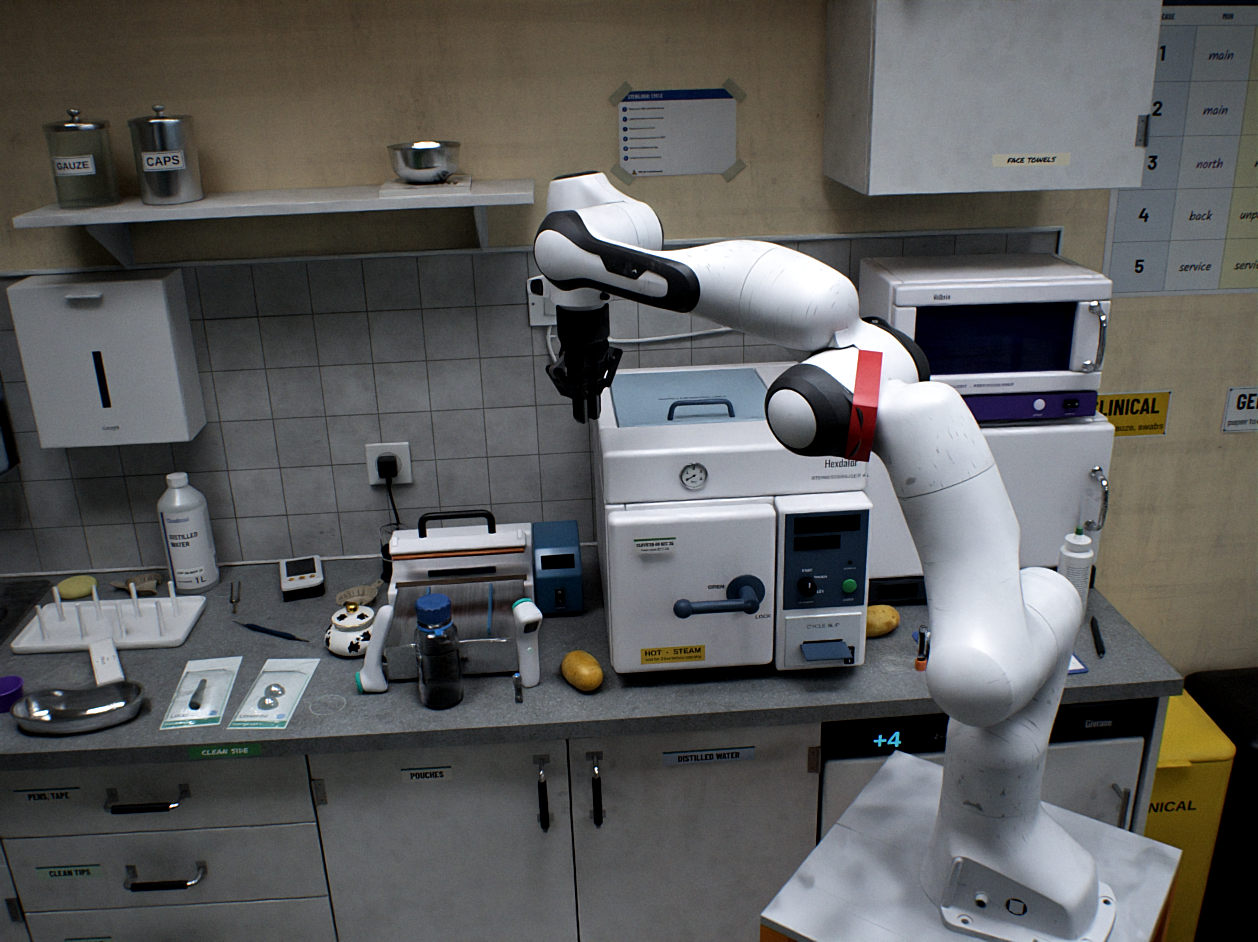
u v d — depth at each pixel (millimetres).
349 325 2047
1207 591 2393
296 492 2155
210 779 1692
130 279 1897
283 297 2020
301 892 1780
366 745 1655
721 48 1929
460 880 1793
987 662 1102
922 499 1161
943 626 1152
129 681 1733
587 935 1852
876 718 1744
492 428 2137
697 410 1816
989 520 1147
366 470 2149
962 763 1229
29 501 2122
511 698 1728
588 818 1767
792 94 1965
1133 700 1766
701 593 1683
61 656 1879
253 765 1688
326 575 2143
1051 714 1218
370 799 1725
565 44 1908
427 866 1778
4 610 2050
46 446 1972
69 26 1839
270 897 1779
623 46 1916
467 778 1724
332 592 2076
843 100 1831
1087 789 1819
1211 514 2326
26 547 2155
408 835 1754
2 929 1767
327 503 2167
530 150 1968
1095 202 2072
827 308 1207
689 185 2009
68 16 1833
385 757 1700
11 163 1909
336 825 1738
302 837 1742
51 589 2116
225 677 1783
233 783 1698
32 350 1910
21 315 1887
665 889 1829
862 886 1325
